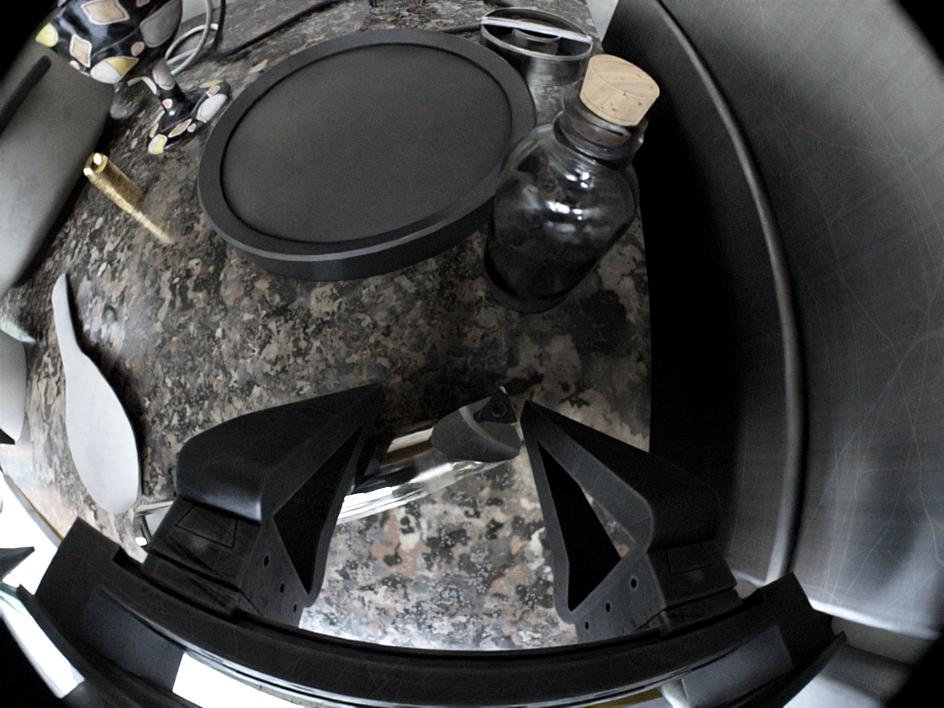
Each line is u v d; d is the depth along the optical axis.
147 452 0.115
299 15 0.190
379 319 0.139
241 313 0.134
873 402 0.052
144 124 0.159
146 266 0.134
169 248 0.138
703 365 0.144
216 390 0.126
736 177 0.118
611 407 0.139
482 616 0.115
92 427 0.103
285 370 0.131
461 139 0.144
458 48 0.160
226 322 0.133
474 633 0.113
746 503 0.099
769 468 0.092
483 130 0.146
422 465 0.104
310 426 0.069
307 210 0.130
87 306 0.125
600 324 0.146
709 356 0.140
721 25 0.097
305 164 0.135
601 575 0.079
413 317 0.140
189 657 0.110
